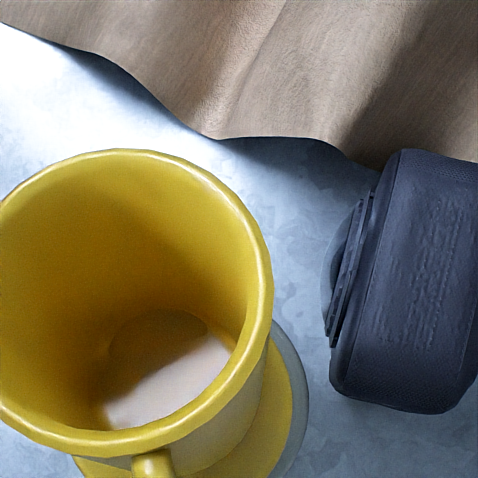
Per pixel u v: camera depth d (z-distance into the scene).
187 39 0.418
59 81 0.439
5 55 0.442
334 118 0.355
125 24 0.407
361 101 0.357
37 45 0.442
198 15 0.419
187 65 0.421
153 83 0.415
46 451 0.420
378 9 0.357
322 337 0.422
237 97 0.425
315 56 0.364
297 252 0.427
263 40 0.434
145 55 0.409
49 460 0.420
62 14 0.433
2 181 0.435
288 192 0.430
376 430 0.417
